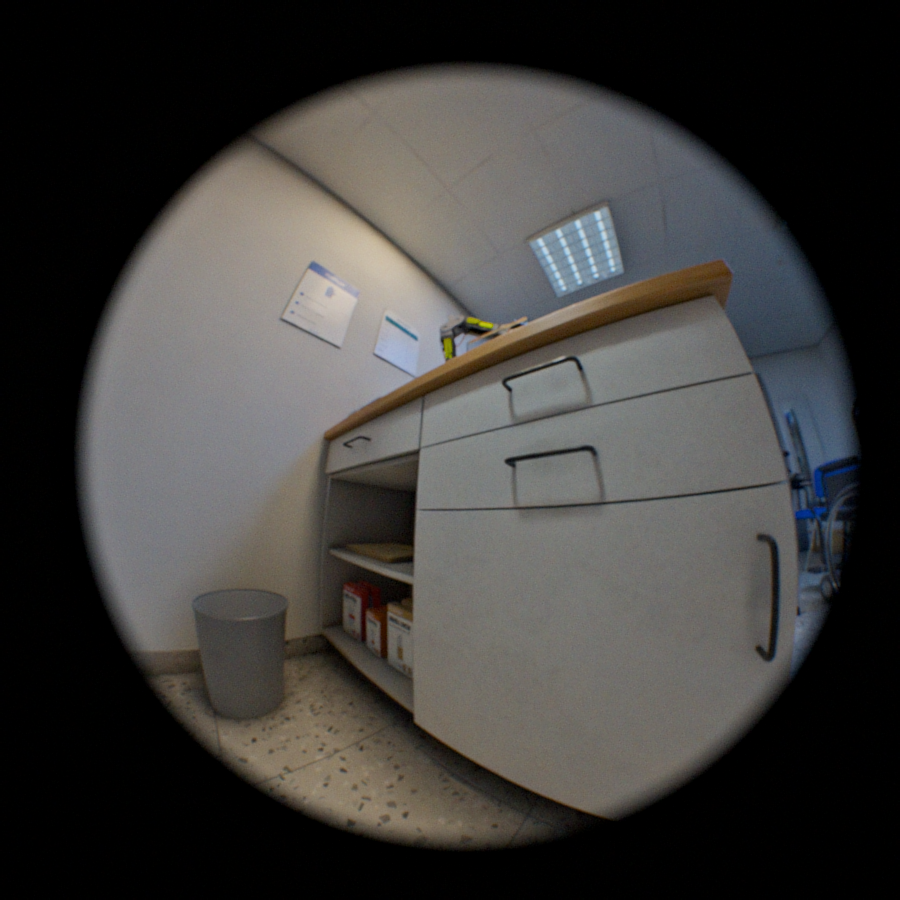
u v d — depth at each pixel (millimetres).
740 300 1386
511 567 349
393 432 631
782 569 141
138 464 397
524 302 1943
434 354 1601
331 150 738
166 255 408
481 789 263
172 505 468
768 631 132
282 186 735
